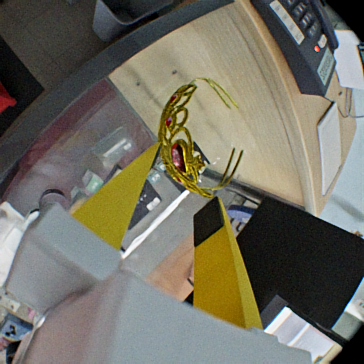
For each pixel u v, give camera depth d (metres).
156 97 0.723
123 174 0.078
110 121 0.952
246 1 0.217
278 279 0.234
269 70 0.295
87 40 0.912
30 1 0.666
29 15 0.704
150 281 1.536
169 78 0.560
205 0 0.201
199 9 0.203
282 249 0.256
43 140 0.838
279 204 0.300
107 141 0.932
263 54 0.276
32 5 0.684
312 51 0.242
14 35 0.712
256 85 0.348
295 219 0.266
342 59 0.332
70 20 0.827
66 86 0.174
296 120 0.331
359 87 0.342
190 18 0.203
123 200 0.067
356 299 1.302
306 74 0.262
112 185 0.068
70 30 0.850
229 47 0.319
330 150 0.416
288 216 0.278
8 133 0.874
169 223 1.461
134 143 0.990
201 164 0.162
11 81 0.798
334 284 0.173
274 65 0.278
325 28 0.241
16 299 0.637
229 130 0.547
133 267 1.434
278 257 0.253
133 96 0.877
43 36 0.796
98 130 0.940
